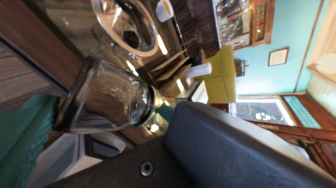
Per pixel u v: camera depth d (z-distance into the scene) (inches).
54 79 5.14
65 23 31.38
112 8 7.22
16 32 4.27
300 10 101.89
